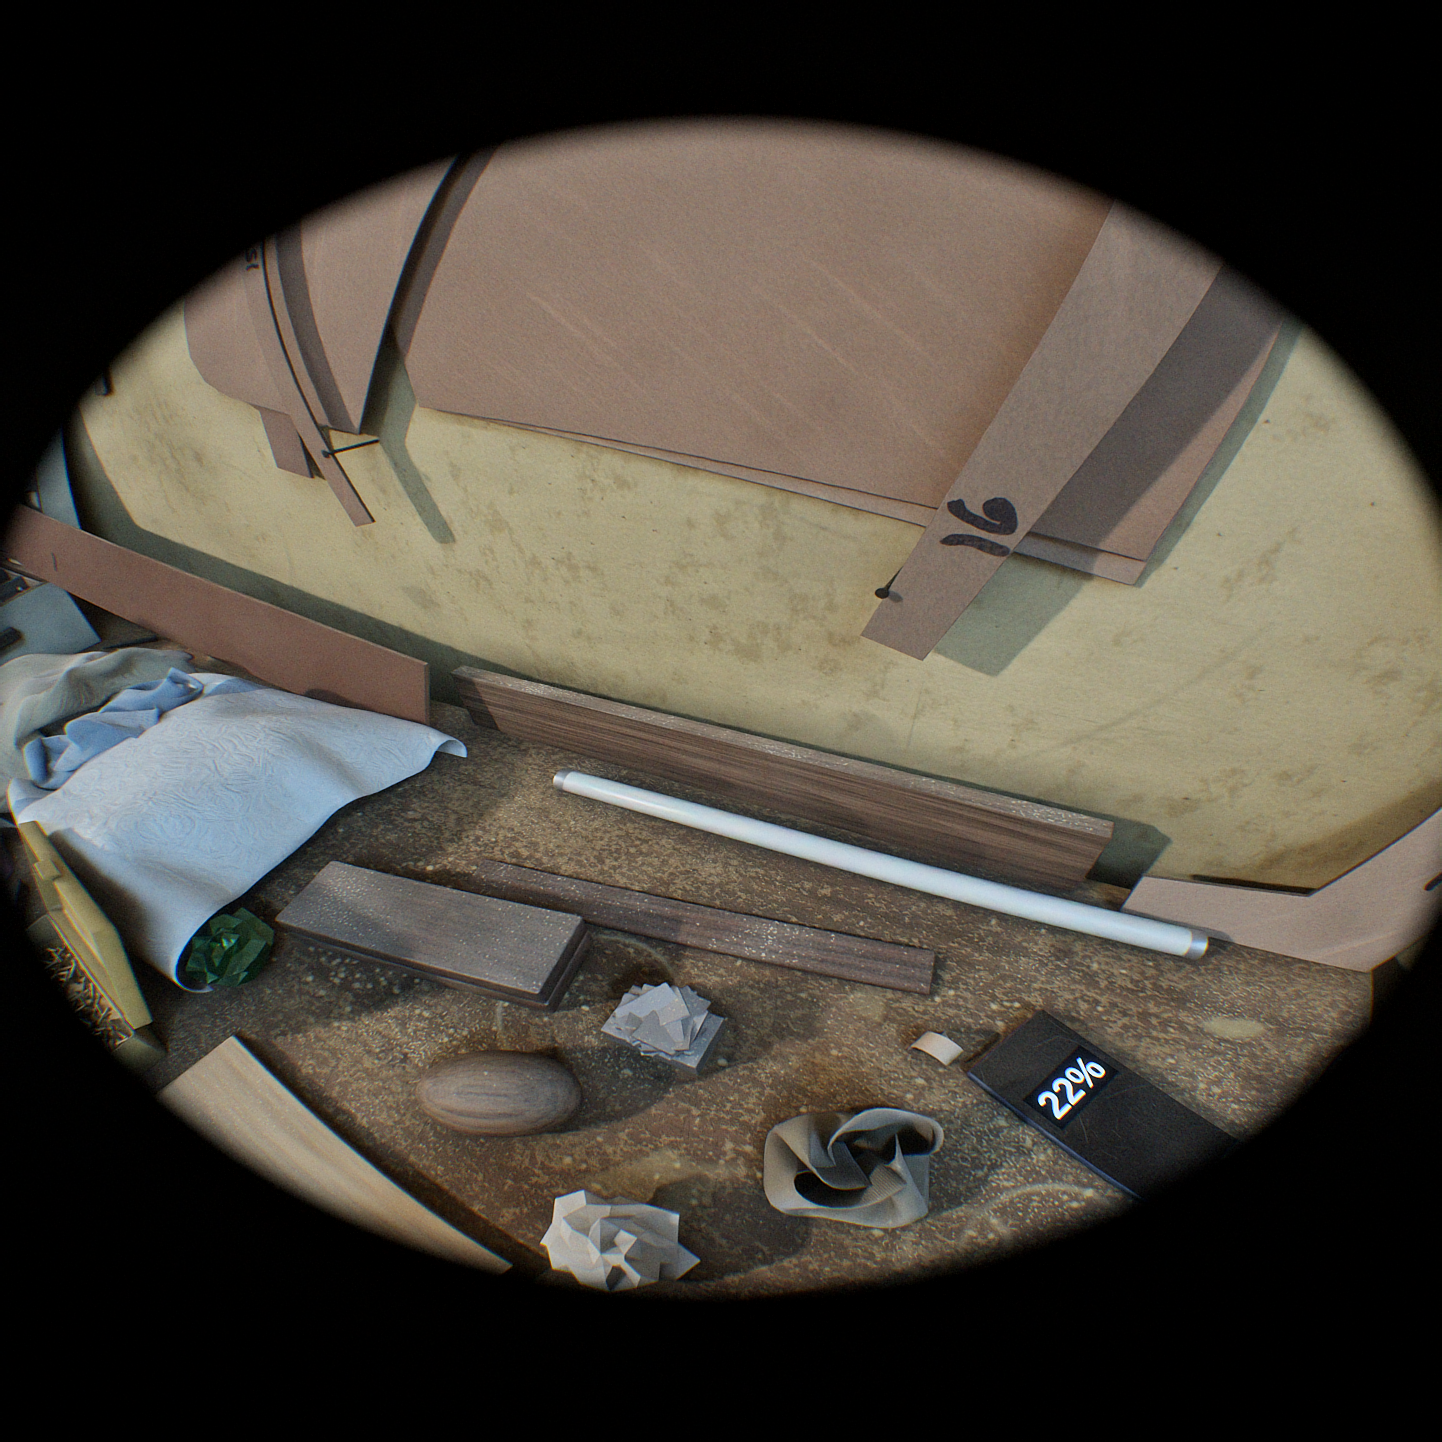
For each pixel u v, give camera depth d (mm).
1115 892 488
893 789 498
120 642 970
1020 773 498
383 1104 362
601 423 428
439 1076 343
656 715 585
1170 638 373
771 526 441
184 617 747
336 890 466
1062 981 425
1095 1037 386
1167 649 378
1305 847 424
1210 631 358
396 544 639
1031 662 427
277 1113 341
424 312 418
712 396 381
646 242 327
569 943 427
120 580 769
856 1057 387
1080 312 248
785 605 483
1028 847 477
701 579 501
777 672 535
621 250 336
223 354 515
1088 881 500
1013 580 393
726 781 587
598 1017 418
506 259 366
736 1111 360
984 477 319
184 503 784
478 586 628
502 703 664
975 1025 401
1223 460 295
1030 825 461
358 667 666
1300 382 252
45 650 896
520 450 487
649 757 615
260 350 493
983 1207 300
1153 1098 338
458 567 621
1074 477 326
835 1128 331
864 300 307
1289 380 254
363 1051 394
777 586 474
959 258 275
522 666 693
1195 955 418
